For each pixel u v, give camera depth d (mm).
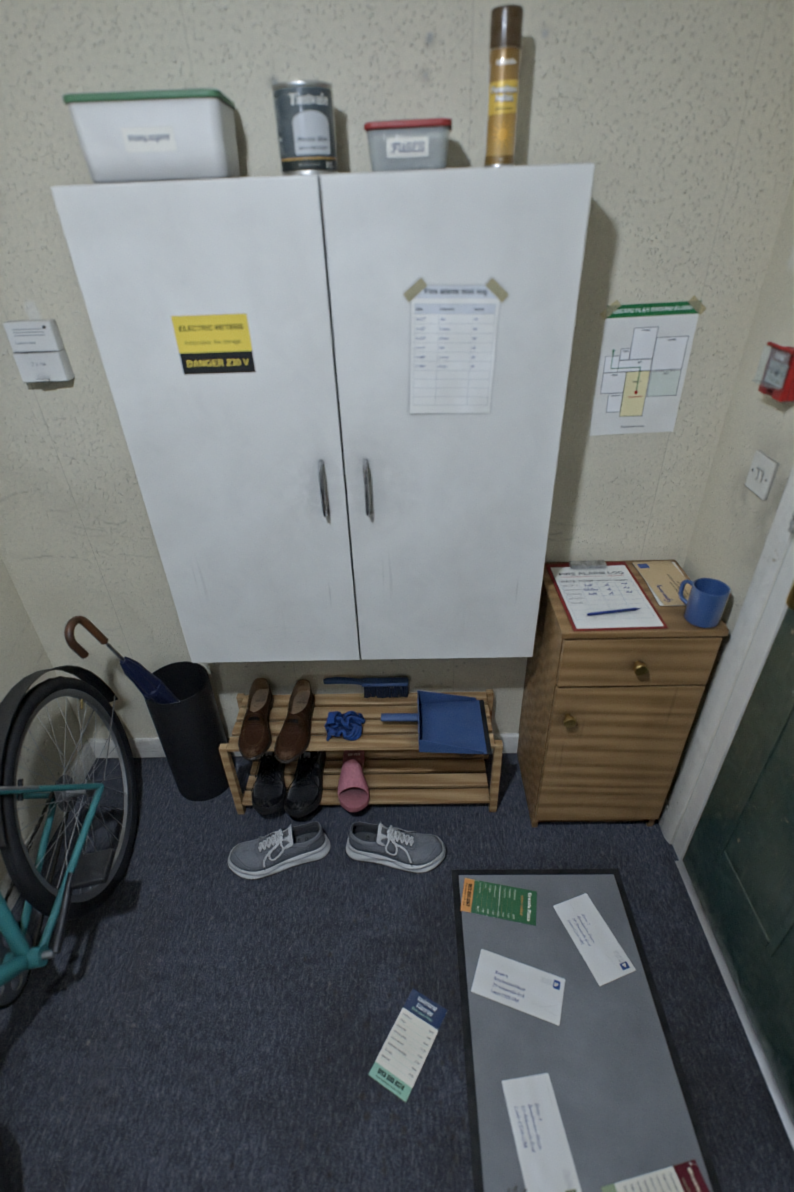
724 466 1470
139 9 1064
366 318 1147
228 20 1071
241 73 1111
